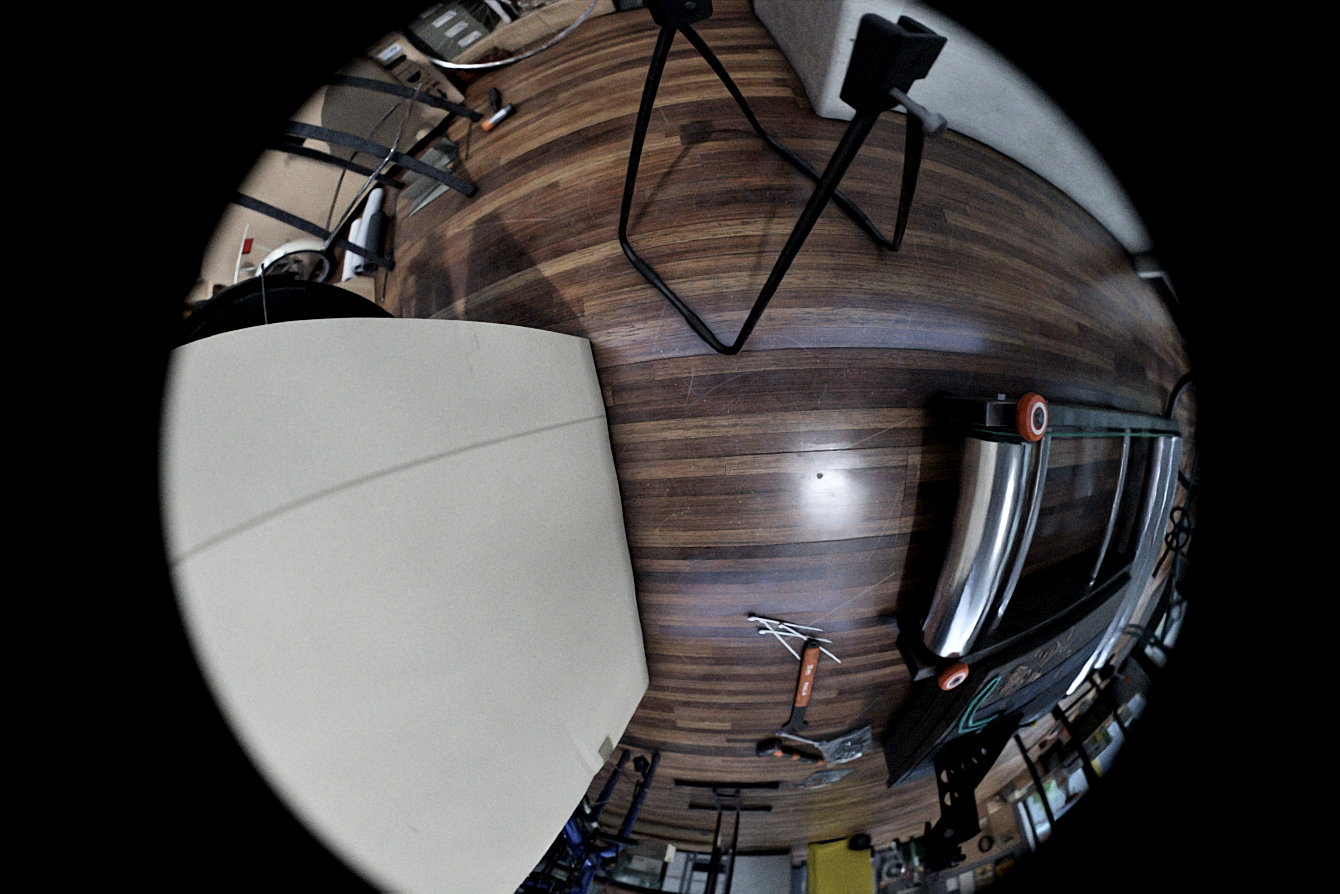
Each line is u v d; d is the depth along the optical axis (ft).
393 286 1.570
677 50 0.764
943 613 1.079
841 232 1.088
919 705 1.539
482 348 0.812
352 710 0.252
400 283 1.552
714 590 1.669
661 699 2.035
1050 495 1.102
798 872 6.021
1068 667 0.739
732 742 2.099
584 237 1.301
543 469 1.044
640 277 1.320
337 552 0.349
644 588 1.748
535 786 0.685
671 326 1.360
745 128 0.981
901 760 1.436
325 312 0.630
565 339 1.229
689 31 0.226
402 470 0.535
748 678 1.821
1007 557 0.844
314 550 0.296
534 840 0.550
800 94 0.815
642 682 1.816
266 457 0.208
